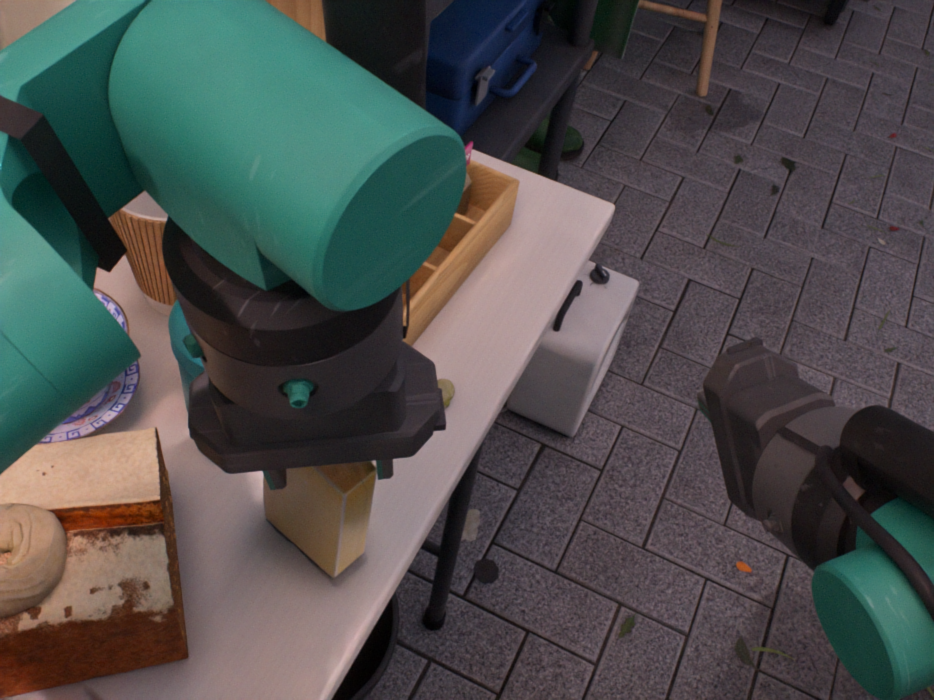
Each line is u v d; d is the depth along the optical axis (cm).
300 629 55.6
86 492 49.8
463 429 66.7
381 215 26.7
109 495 49.7
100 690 52.0
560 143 167.2
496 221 77.0
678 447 164.3
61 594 46.7
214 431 43.5
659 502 156.8
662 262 195.7
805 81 249.7
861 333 188.5
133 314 70.1
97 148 30.1
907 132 239.1
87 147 29.8
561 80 145.2
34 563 45.8
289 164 25.5
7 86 26.6
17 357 24.1
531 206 83.7
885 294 197.2
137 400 65.1
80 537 47.8
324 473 49.9
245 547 58.7
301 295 32.2
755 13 272.4
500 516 150.9
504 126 135.5
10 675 49.1
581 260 79.9
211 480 61.6
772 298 192.5
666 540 151.4
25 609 45.9
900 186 223.4
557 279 77.9
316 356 34.1
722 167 220.0
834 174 223.9
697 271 195.1
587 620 140.7
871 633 40.2
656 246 198.8
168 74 27.3
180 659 53.0
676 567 148.4
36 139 26.0
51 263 24.3
